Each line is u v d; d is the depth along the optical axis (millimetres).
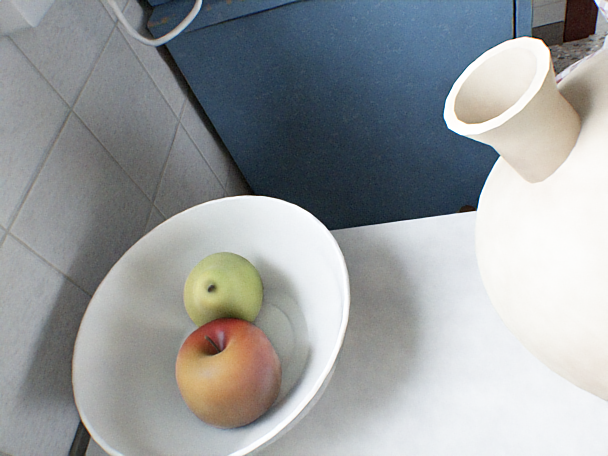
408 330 395
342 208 884
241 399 337
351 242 463
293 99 699
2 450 374
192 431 374
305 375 379
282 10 594
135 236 563
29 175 432
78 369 376
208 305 363
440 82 658
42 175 446
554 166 219
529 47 203
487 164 771
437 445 339
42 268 432
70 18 508
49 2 423
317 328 397
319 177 823
